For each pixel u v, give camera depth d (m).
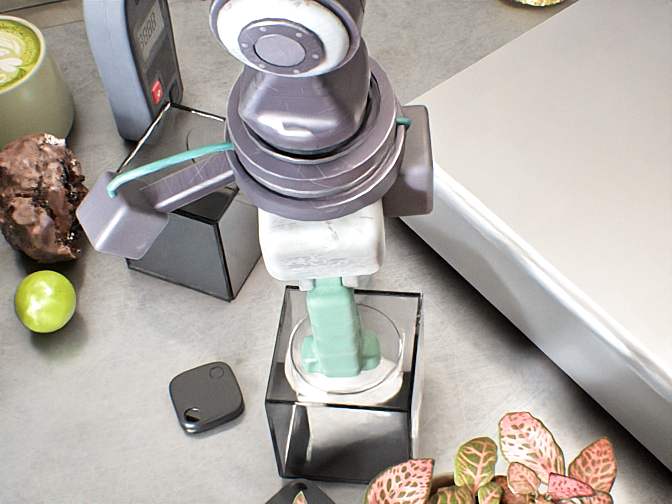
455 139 0.775
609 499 0.572
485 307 0.793
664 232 0.720
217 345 0.788
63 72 0.951
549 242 0.721
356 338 0.560
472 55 0.933
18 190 0.811
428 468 0.585
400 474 0.580
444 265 0.815
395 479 0.577
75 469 0.740
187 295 0.814
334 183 0.471
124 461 0.741
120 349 0.791
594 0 0.844
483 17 0.958
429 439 0.737
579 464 0.597
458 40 0.944
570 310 0.699
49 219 0.799
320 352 0.567
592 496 0.555
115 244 0.495
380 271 0.816
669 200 0.734
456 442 0.735
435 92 0.801
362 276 0.788
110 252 0.497
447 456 0.730
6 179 0.818
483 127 0.779
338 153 0.471
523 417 0.597
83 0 0.802
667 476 0.713
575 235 0.723
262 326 0.795
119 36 0.809
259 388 0.767
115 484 0.732
